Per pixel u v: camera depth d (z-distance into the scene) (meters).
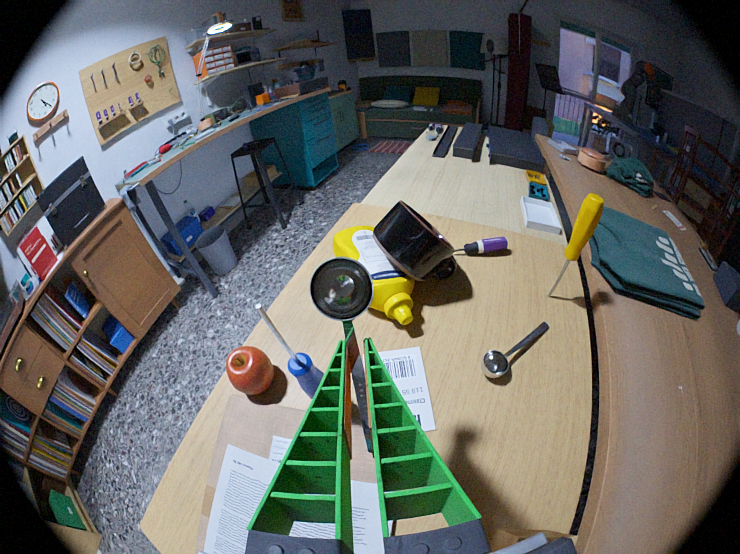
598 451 0.188
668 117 1.242
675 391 0.172
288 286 0.440
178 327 1.328
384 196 0.659
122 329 1.019
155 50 0.824
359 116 3.119
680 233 0.418
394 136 3.164
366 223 0.546
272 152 2.114
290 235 1.848
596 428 0.710
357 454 0.244
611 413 0.201
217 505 0.186
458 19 2.199
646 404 0.186
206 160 1.715
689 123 0.864
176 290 1.357
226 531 0.161
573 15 1.355
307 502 0.058
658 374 0.205
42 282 0.482
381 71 3.230
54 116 0.389
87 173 0.659
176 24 0.838
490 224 0.544
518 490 0.188
